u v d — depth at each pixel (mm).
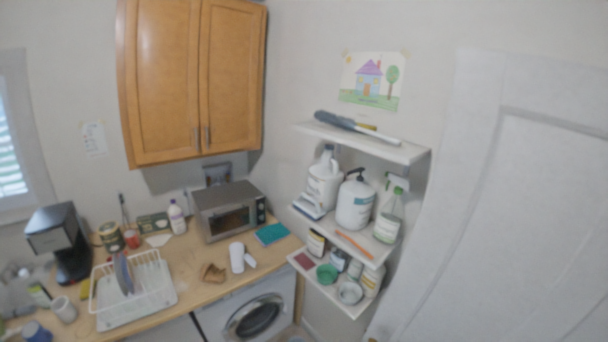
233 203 1130
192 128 980
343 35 767
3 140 487
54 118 676
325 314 1218
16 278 534
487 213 370
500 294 341
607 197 173
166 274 829
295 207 862
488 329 356
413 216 682
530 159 288
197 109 968
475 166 379
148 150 859
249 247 1121
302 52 968
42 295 417
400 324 582
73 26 607
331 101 889
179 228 1115
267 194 1502
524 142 293
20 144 562
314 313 1324
